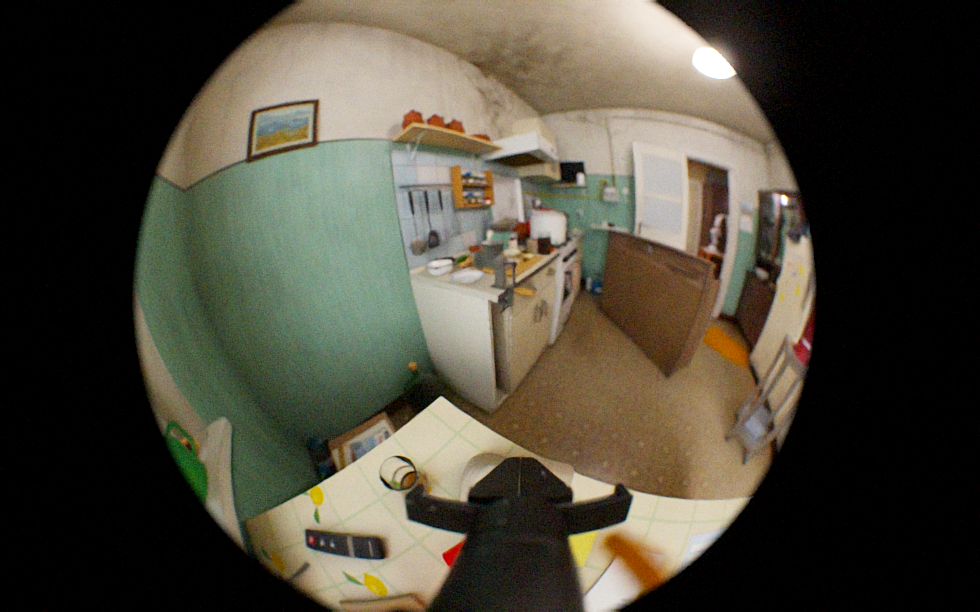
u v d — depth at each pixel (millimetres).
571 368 1339
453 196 1098
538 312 1156
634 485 436
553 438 869
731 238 832
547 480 99
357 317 867
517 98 1457
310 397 679
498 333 976
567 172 2033
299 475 365
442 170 1050
